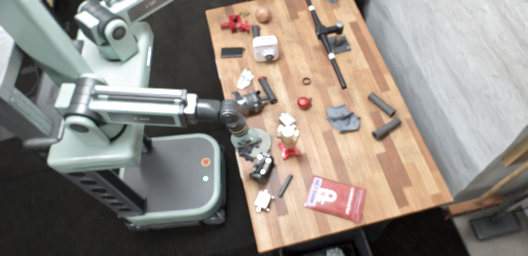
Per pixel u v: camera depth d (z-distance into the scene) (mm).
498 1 1172
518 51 1169
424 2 1727
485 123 1553
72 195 2330
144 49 1430
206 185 2036
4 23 1023
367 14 2500
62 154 1219
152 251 2139
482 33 1346
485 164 1631
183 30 2952
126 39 1329
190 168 2089
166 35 2936
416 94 2065
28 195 2346
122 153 1209
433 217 2148
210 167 2086
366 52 1686
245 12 1846
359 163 1429
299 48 1718
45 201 2320
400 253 2063
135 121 1155
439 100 1846
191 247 2139
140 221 1997
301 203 1366
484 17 1291
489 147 1570
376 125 1504
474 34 1401
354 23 1773
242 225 2184
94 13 1269
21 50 1131
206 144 2157
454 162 1861
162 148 2159
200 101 1148
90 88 1124
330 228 1317
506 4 1129
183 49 2858
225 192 2190
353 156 1445
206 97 2633
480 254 2039
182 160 2116
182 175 2072
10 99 1071
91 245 2174
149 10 1393
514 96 1302
